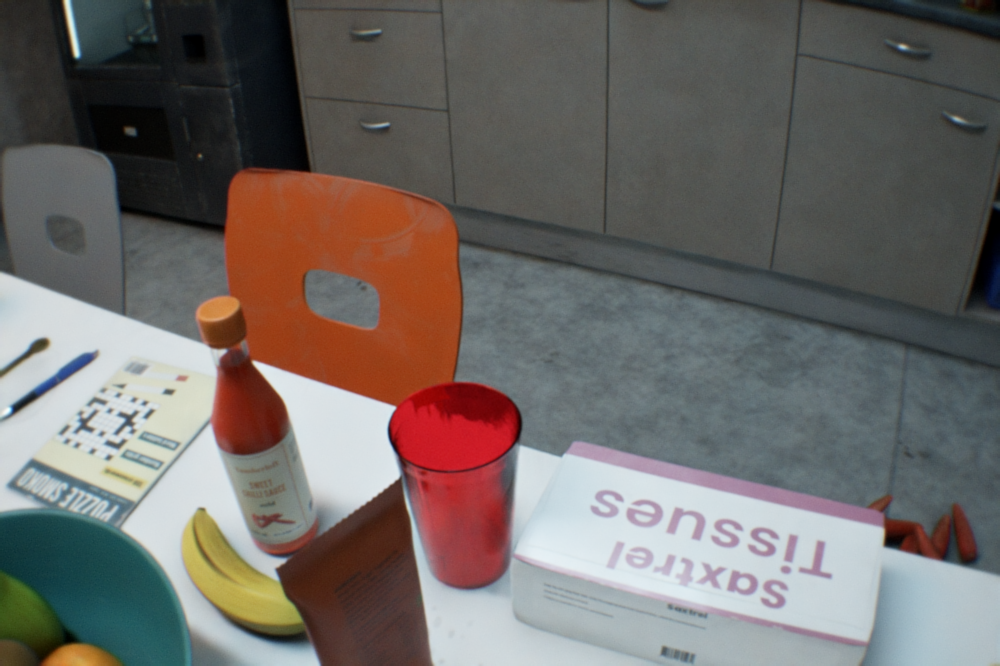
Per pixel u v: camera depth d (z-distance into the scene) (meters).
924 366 1.908
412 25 2.052
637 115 1.934
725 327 2.068
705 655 0.484
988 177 1.601
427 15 2.016
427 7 2.002
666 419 1.798
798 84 1.706
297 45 2.245
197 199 2.482
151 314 2.214
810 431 1.743
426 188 2.346
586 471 0.559
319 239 1.029
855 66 1.620
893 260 1.833
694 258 2.149
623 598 0.481
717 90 1.805
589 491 0.543
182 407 0.728
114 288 1.217
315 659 0.518
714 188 1.954
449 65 2.078
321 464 0.672
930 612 0.519
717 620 0.460
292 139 2.484
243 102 2.230
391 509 0.385
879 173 1.732
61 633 0.460
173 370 0.774
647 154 1.983
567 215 2.191
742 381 1.893
